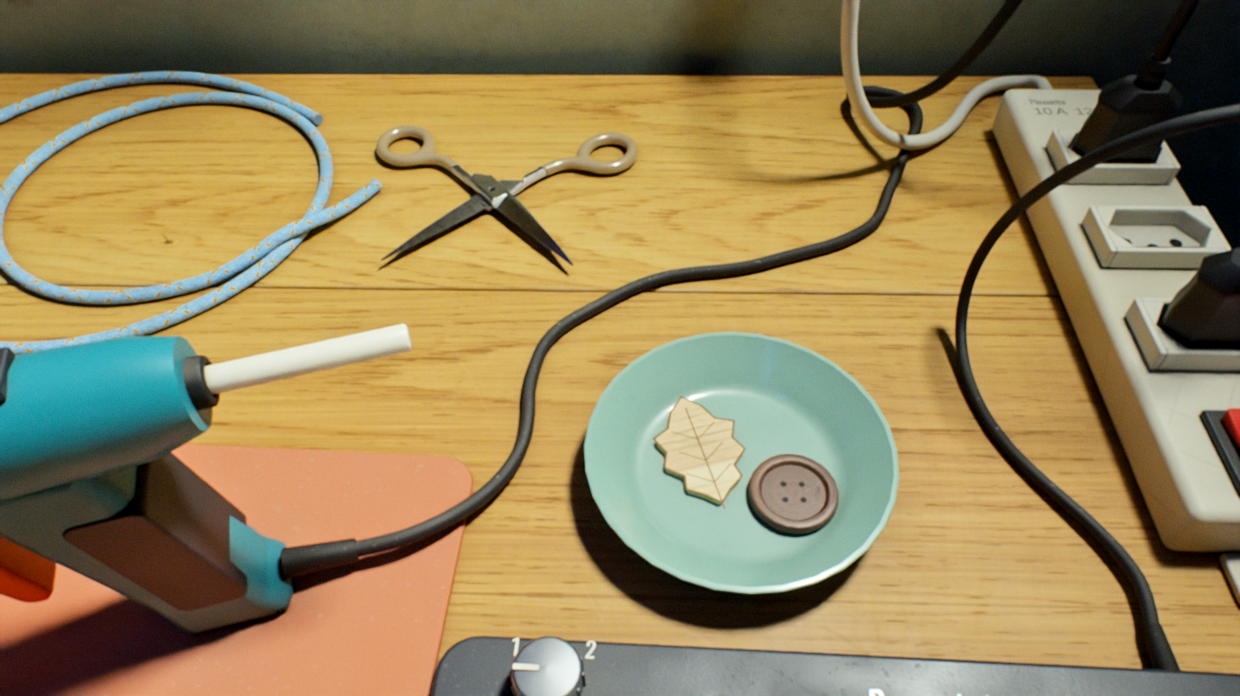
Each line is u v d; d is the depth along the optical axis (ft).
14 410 0.598
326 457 0.996
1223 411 0.920
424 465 0.987
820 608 0.880
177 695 0.824
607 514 0.886
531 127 1.424
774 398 1.034
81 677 0.836
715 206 1.288
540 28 1.516
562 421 1.037
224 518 0.820
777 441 0.996
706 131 1.409
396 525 0.938
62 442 0.610
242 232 1.268
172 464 0.763
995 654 0.847
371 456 0.996
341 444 1.021
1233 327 0.932
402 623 0.866
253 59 1.580
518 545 0.932
